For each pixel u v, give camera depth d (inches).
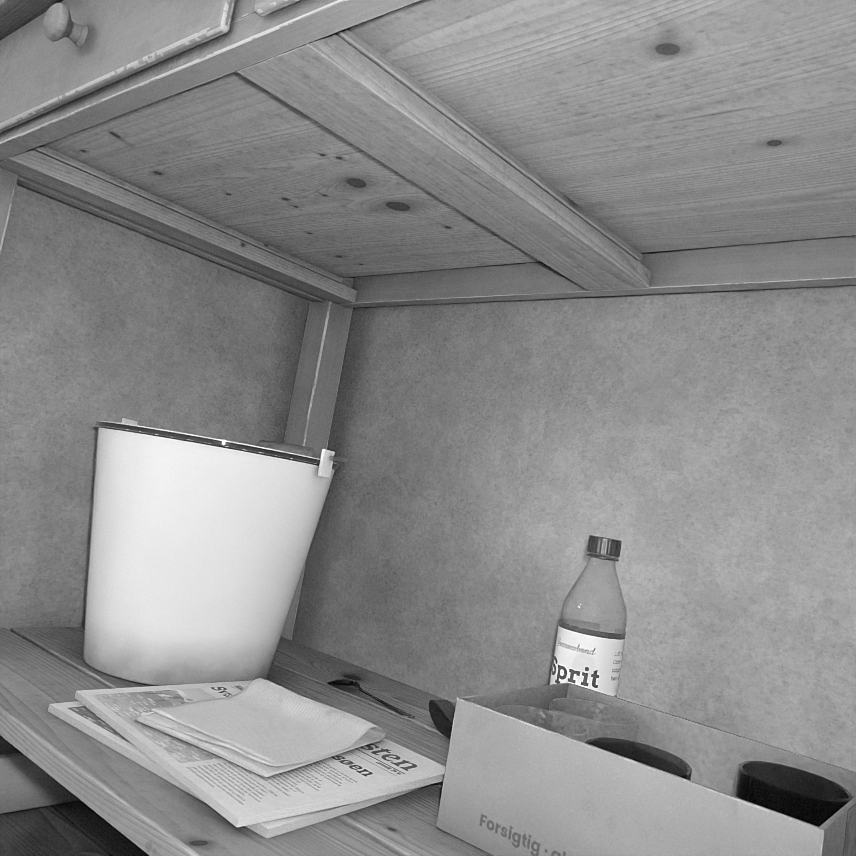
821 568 31.67
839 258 30.73
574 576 38.56
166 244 43.96
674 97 22.15
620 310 39.65
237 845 19.68
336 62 21.42
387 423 48.56
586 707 27.08
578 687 27.92
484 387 44.26
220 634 32.53
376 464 48.51
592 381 39.93
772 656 32.22
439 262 40.94
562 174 28.22
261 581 33.34
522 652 39.62
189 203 38.42
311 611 49.76
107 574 32.59
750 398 34.71
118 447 32.55
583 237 31.29
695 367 36.59
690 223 30.56
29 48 30.41
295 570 35.24
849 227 28.50
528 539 40.61
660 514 36.36
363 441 49.60
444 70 22.80
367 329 51.27
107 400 42.01
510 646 40.12
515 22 20.03
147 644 31.87
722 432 35.23
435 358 47.02
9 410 38.40
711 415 35.69
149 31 23.94
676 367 37.19
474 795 22.22
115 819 21.17
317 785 23.01
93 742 24.86
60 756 23.51
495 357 44.16
